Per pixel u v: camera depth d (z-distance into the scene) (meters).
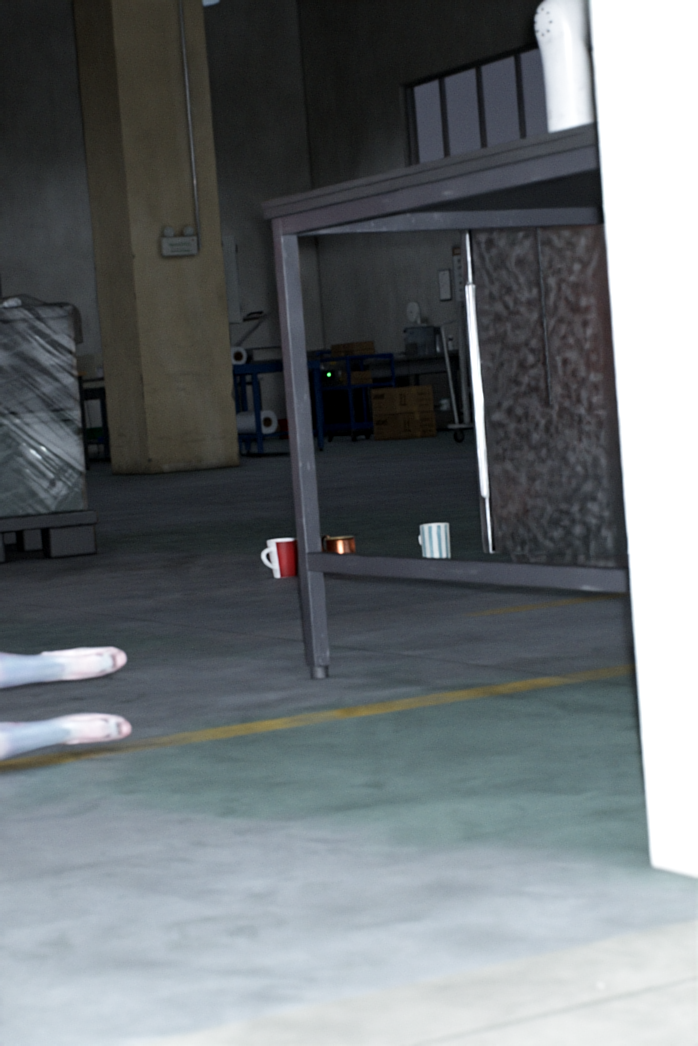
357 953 1.916
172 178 16.045
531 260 5.540
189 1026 1.732
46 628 5.054
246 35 26.056
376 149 25.071
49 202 24.919
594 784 2.618
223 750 3.088
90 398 22.606
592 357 5.402
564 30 3.909
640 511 2.126
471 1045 1.625
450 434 21.340
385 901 2.103
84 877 2.317
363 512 8.850
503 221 3.956
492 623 4.439
